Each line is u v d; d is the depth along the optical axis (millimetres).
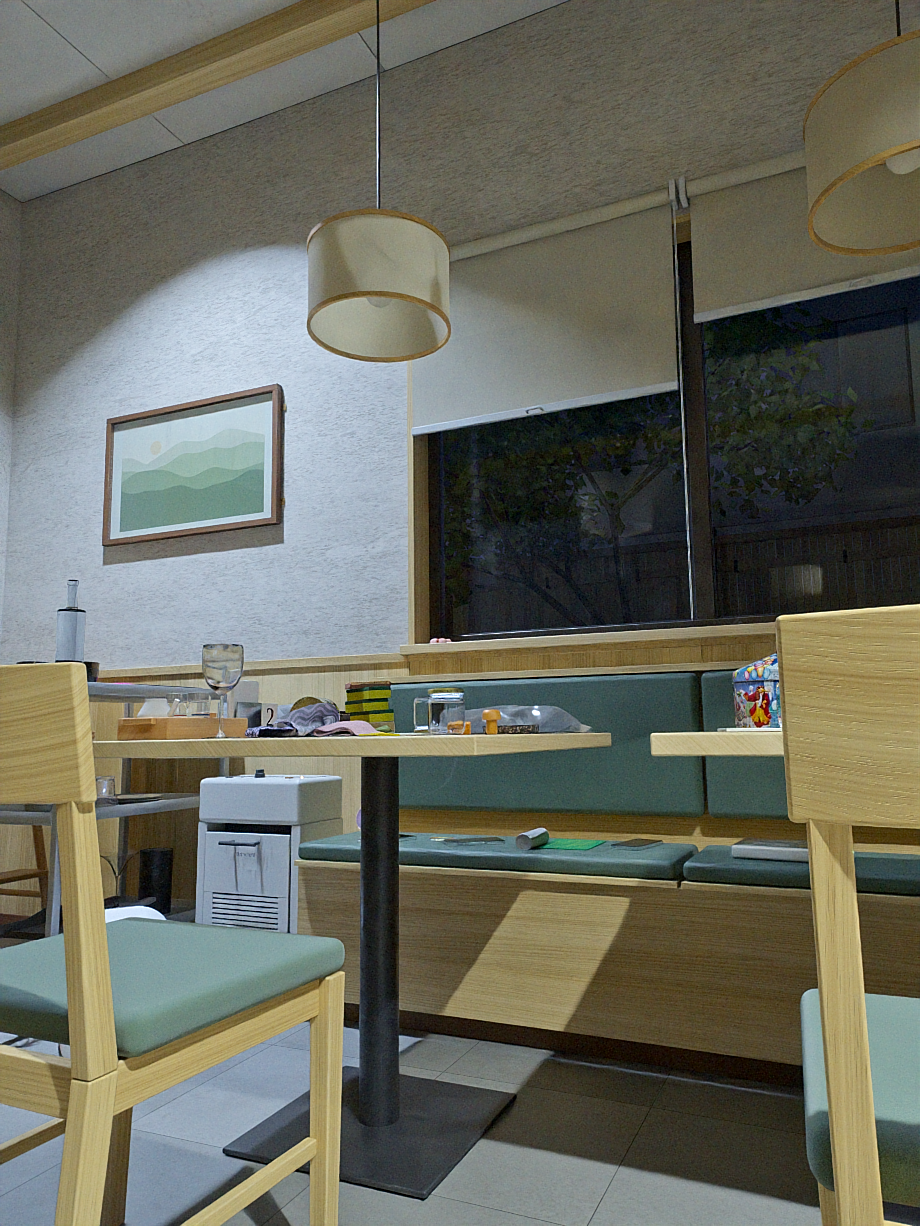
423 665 2686
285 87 3082
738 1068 1831
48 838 3250
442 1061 1937
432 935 2096
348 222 1718
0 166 3362
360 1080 1621
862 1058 574
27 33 2859
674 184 2464
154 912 2192
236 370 3141
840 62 2377
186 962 1106
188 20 2804
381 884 1650
